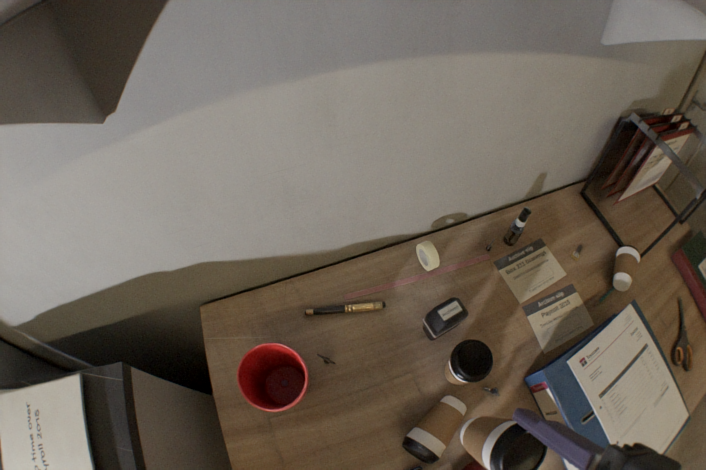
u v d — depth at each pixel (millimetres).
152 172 336
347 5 264
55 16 140
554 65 401
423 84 376
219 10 225
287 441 443
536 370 486
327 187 474
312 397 487
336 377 507
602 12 321
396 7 279
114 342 615
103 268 420
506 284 591
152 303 547
